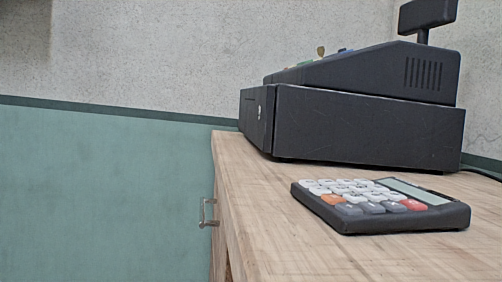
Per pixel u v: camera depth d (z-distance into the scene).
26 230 0.798
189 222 0.881
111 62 0.805
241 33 0.866
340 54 0.514
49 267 0.817
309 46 0.909
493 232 0.280
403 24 0.642
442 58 0.538
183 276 0.891
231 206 0.273
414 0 0.612
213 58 0.857
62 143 0.797
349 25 0.929
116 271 0.852
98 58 0.798
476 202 0.385
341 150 0.501
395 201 0.265
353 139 0.504
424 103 0.527
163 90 0.837
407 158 0.527
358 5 0.929
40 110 0.781
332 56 0.511
